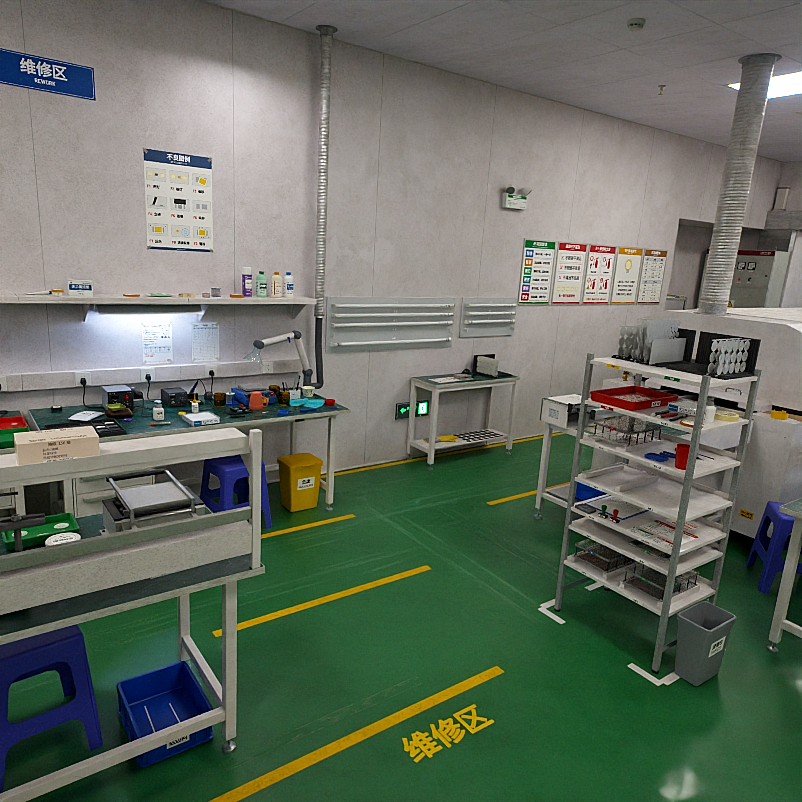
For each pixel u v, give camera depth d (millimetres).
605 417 4069
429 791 2202
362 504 4591
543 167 5852
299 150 4442
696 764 2402
